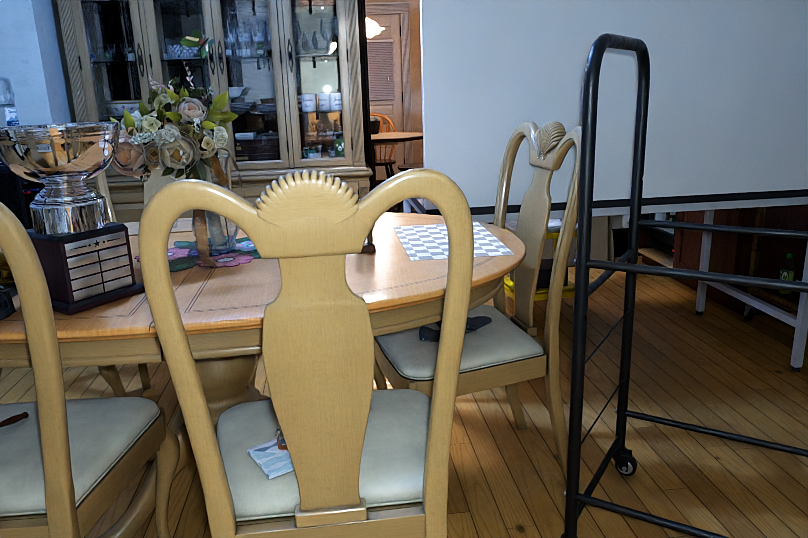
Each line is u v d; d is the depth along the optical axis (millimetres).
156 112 1585
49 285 1323
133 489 2016
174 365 1003
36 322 1027
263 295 1371
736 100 2306
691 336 3066
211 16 3465
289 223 911
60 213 1282
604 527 1771
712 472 2002
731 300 3281
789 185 2417
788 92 2321
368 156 4126
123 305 1337
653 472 2012
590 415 2370
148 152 1540
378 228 1995
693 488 1927
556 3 2144
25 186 3342
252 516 1147
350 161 3748
